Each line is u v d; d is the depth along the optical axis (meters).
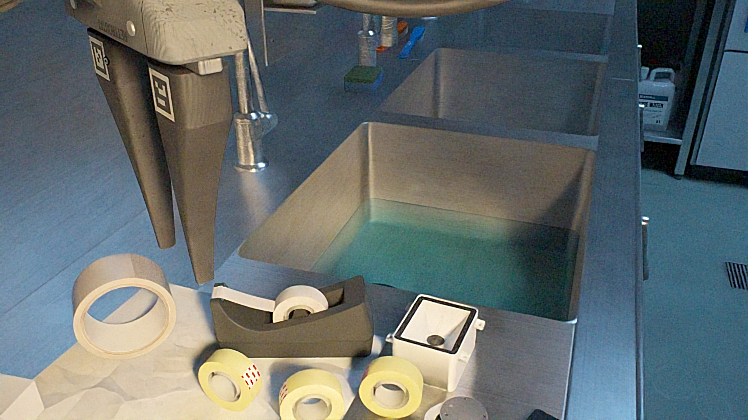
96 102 0.818
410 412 0.592
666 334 2.137
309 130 1.209
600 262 0.824
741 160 2.975
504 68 1.688
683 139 3.043
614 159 1.098
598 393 0.626
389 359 0.585
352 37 1.620
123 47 0.303
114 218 0.884
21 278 0.748
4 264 0.722
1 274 0.721
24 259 0.748
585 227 0.978
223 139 0.280
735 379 1.955
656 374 1.974
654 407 1.857
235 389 0.607
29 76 0.715
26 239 0.746
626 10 2.116
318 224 1.102
